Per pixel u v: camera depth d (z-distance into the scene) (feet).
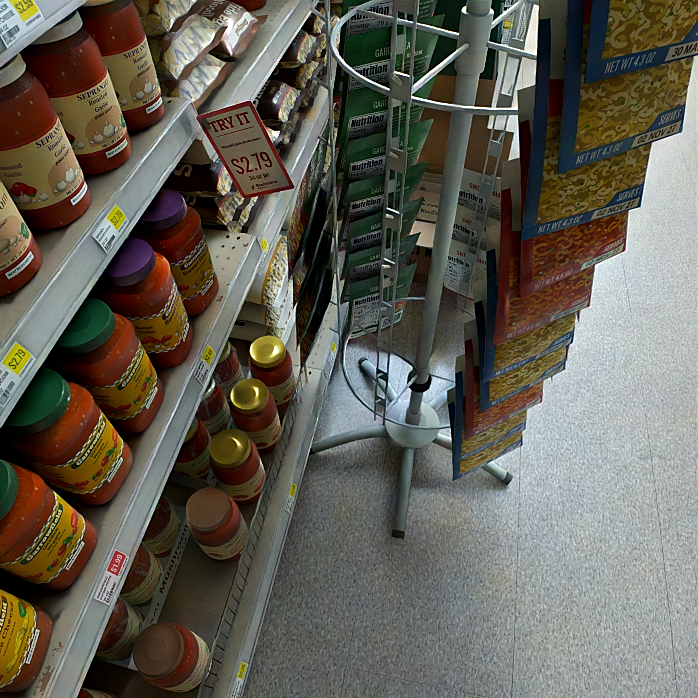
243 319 3.852
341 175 2.857
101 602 1.907
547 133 1.394
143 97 2.165
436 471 3.974
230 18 3.059
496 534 3.679
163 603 2.965
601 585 3.454
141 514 2.123
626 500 3.806
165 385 2.543
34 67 1.716
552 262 1.738
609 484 3.884
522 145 1.491
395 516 3.666
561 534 3.669
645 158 1.566
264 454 3.518
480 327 2.105
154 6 2.267
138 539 2.091
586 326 4.802
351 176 2.788
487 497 3.844
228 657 2.803
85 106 1.850
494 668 3.174
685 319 4.841
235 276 2.822
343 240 3.212
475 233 3.141
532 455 4.039
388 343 2.487
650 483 3.881
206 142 2.643
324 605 3.414
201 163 2.702
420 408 3.771
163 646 2.358
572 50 1.219
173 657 2.332
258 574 3.069
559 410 4.275
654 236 5.541
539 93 1.344
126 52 2.008
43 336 1.685
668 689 3.068
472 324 2.183
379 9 2.173
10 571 1.652
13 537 1.522
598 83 1.265
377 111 2.529
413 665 3.194
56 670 1.707
